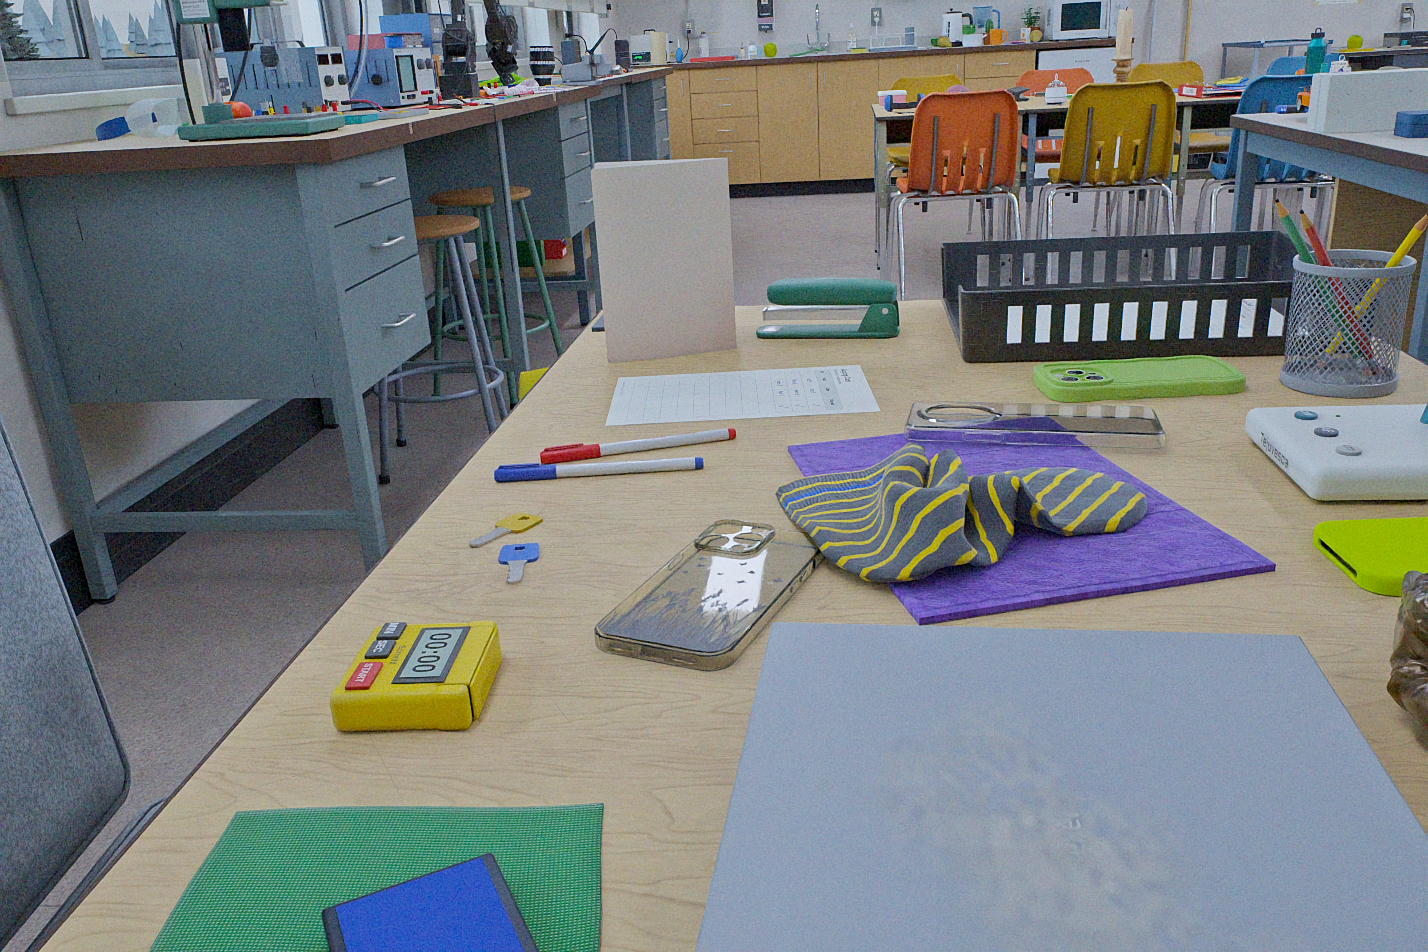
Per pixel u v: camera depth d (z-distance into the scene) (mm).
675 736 500
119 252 2173
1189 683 475
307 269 2146
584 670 557
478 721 520
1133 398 904
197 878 426
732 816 410
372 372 2287
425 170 3916
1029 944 346
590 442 880
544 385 1038
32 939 1480
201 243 2150
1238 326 988
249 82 2782
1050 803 407
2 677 804
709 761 481
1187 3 7823
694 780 469
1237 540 642
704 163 1057
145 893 423
